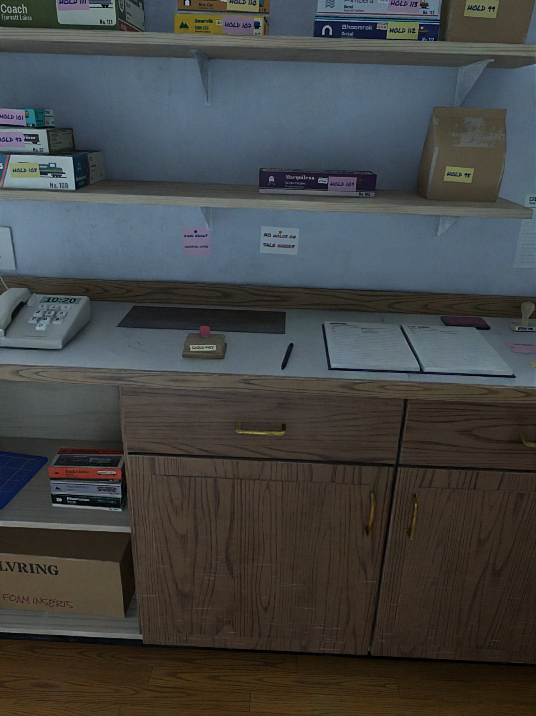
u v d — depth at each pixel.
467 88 1.240
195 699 1.421
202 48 1.098
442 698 1.444
